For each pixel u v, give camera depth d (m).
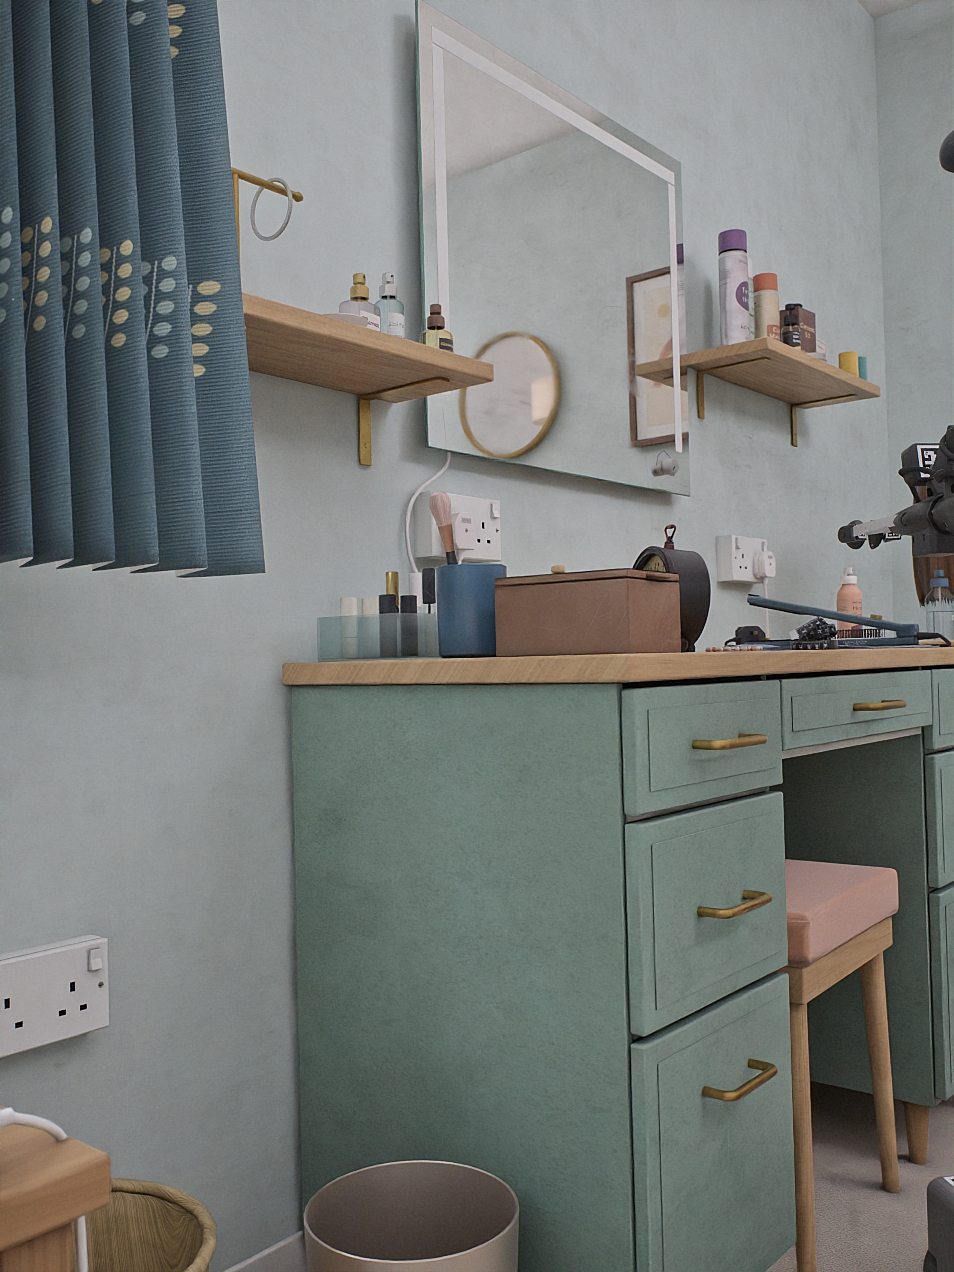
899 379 2.889
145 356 0.966
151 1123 1.204
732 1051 1.166
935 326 2.833
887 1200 1.590
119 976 1.181
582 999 1.083
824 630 1.470
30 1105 1.102
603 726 1.068
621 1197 1.055
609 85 1.956
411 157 1.564
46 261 0.922
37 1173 0.590
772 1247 1.220
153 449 1.015
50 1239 0.601
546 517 1.776
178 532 1.007
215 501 1.080
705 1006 1.161
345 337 1.220
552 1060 1.105
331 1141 1.302
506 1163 1.141
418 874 1.217
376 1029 1.257
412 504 1.523
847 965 1.480
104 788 1.174
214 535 1.079
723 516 2.221
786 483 2.443
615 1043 1.060
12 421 0.893
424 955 1.212
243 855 1.307
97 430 0.935
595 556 1.877
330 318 1.204
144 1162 1.196
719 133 2.259
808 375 2.210
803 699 1.324
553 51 1.831
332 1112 1.301
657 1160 1.053
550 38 1.826
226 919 1.286
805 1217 1.361
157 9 1.024
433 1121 1.203
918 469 1.360
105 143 0.989
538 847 1.116
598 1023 1.071
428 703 1.208
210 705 1.279
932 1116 1.872
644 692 1.062
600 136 1.863
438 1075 1.199
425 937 1.211
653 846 1.062
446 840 1.192
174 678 1.244
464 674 1.160
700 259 2.183
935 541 1.353
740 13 2.347
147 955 1.207
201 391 1.082
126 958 1.187
